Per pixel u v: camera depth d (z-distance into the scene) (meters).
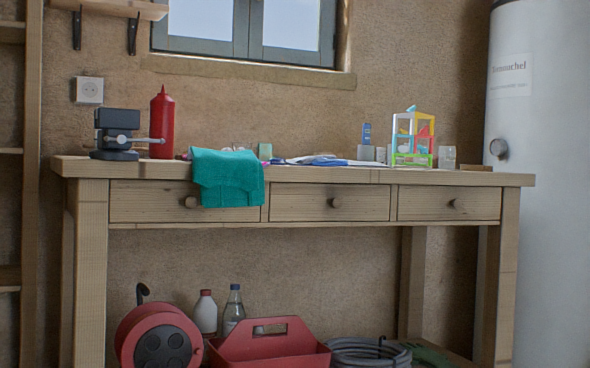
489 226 2.147
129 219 1.603
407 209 1.943
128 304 2.235
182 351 1.818
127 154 1.549
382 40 2.600
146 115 2.216
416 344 2.419
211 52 2.393
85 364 1.572
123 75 2.174
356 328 2.630
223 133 2.341
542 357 2.357
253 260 2.414
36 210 1.743
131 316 1.890
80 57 2.112
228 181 1.638
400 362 2.048
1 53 2.031
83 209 1.549
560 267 2.326
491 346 2.129
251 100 2.374
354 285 2.612
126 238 2.222
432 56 2.698
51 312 2.139
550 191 2.330
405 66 2.637
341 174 1.807
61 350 2.040
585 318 2.331
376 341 2.290
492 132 2.521
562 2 2.296
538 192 2.349
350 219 1.864
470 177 1.995
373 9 2.564
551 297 2.339
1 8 2.020
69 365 2.053
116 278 2.213
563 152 2.310
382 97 2.613
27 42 1.709
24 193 1.728
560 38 2.302
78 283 1.554
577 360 2.336
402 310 2.622
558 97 2.310
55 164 1.736
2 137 2.042
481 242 2.596
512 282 2.121
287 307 2.486
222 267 2.371
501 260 2.097
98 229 1.566
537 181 2.350
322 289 2.544
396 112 2.638
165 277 2.285
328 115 2.517
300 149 2.464
